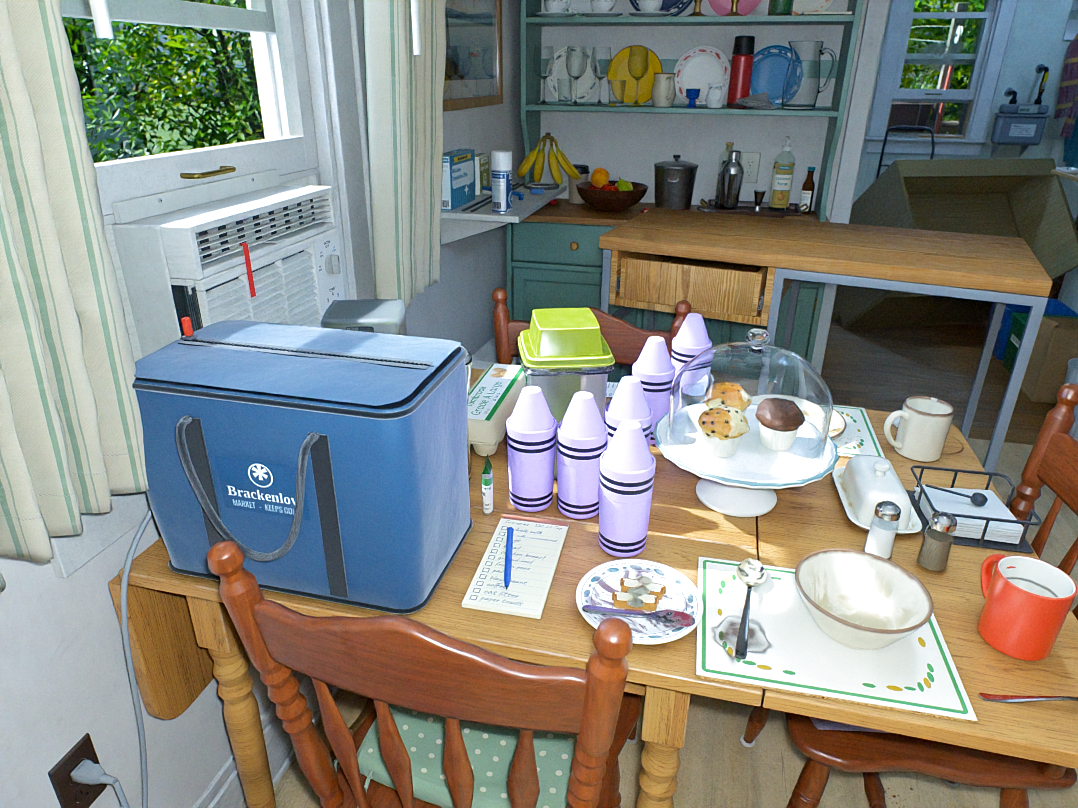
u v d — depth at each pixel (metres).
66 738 1.020
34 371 0.756
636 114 2.845
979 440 3.019
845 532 1.109
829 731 1.136
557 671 0.726
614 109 2.638
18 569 0.917
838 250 1.812
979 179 3.995
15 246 0.708
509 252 2.788
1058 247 3.840
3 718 0.919
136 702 1.069
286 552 0.880
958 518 1.086
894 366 3.774
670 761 0.976
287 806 1.498
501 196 2.024
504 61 2.591
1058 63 4.885
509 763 1.041
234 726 1.170
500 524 1.109
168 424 0.893
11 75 0.678
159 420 0.894
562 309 1.225
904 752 1.102
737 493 1.157
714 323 2.705
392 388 0.843
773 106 2.515
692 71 2.715
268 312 1.216
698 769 1.585
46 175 0.754
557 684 0.720
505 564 1.006
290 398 0.839
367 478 0.848
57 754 1.008
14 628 0.920
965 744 0.780
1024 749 0.764
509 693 0.738
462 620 0.924
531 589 0.971
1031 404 3.354
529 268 2.799
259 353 0.937
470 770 0.844
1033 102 5.006
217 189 1.231
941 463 1.309
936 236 1.976
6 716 0.923
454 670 0.735
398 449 0.829
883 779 1.567
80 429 0.837
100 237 0.794
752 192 2.857
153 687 1.110
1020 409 3.304
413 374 0.879
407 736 1.076
